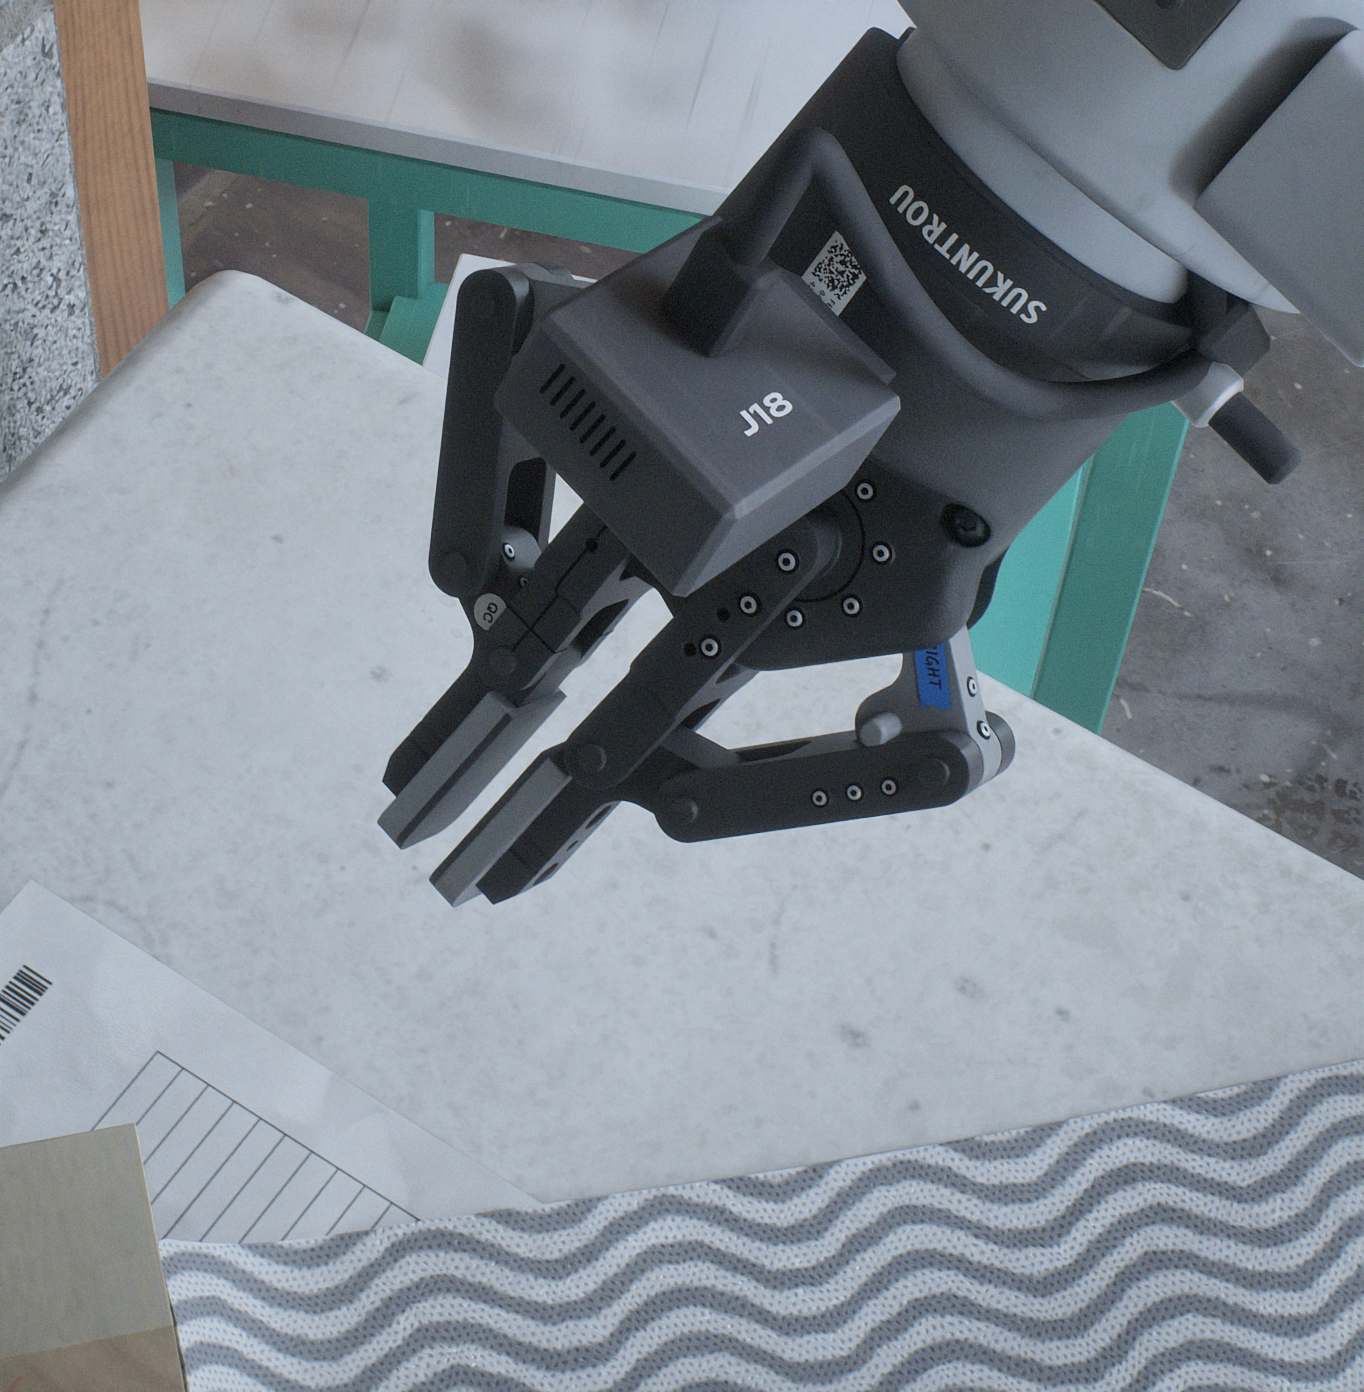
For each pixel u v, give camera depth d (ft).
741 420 1.568
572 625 1.906
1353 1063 2.655
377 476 3.051
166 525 3.017
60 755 2.860
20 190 3.358
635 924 2.752
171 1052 2.676
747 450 1.557
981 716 1.841
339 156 3.977
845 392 1.602
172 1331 2.119
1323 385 6.676
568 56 3.975
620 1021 2.694
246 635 2.939
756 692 2.898
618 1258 2.555
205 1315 2.481
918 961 2.727
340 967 2.727
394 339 6.131
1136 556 4.148
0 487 3.064
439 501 1.941
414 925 2.752
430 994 2.711
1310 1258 2.546
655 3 4.031
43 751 2.863
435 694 2.899
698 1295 2.534
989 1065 2.665
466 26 4.007
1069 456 1.765
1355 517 6.464
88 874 2.784
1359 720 6.161
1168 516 6.469
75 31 3.485
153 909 2.763
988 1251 2.556
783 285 1.633
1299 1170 2.595
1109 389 1.678
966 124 1.701
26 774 2.848
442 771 1.960
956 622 1.808
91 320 3.624
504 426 1.918
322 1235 2.573
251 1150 2.620
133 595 2.967
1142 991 2.706
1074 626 4.293
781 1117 2.637
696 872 2.783
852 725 2.876
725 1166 2.610
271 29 4.006
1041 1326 2.515
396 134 3.912
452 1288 2.540
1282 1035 2.677
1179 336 1.729
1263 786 6.071
